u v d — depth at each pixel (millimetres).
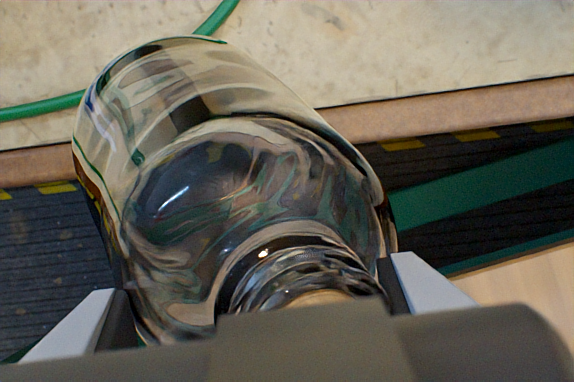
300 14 361
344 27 359
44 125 380
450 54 354
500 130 1218
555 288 505
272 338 58
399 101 359
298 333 58
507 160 1083
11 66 380
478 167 1089
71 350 137
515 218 1225
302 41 361
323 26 360
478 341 59
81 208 1312
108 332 147
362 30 358
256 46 364
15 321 1341
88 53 374
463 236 1237
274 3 362
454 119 355
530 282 507
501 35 350
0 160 384
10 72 380
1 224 1330
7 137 382
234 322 62
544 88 350
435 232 1242
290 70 363
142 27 370
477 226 1234
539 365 57
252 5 363
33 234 1324
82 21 374
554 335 60
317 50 361
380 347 53
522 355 57
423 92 357
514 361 57
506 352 58
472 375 57
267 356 54
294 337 57
